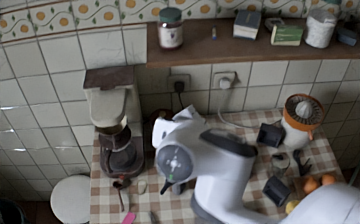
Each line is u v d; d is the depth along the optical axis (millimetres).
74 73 1007
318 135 1238
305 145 1182
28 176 1450
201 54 818
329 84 1275
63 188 1331
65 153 1339
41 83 1007
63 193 1309
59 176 1484
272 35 867
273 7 946
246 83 1191
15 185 1506
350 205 383
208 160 520
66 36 892
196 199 567
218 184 539
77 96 1090
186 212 984
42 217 1610
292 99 1159
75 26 873
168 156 514
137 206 984
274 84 1220
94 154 1111
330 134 1590
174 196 1022
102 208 964
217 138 548
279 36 850
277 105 1322
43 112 1118
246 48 849
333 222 382
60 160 1376
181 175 511
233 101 1256
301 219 422
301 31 841
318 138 1227
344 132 1606
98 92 915
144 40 965
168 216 969
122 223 932
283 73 1181
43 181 1504
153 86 1122
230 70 1127
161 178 1067
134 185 1038
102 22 883
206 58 808
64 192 1313
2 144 1217
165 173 519
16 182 1483
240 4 922
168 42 795
